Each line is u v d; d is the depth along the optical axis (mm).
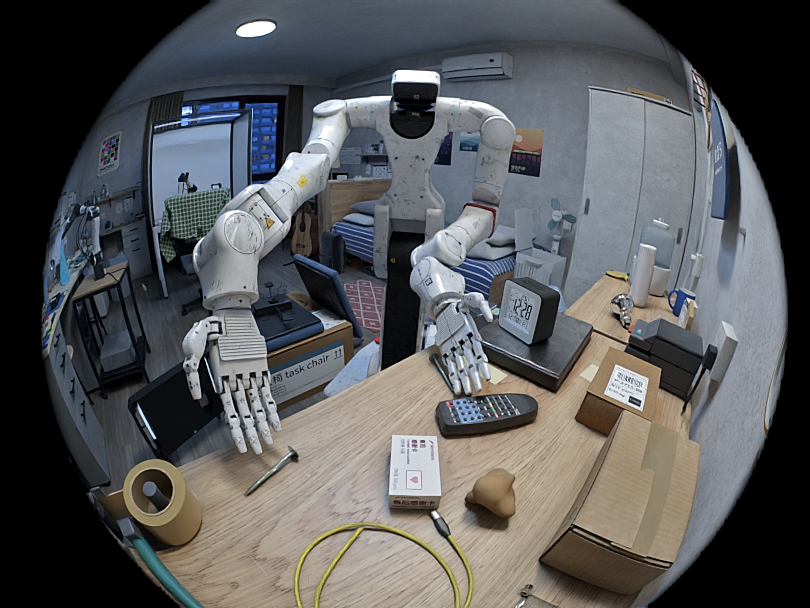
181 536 218
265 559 245
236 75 3166
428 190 871
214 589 183
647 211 1839
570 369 604
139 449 1064
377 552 277
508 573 252
